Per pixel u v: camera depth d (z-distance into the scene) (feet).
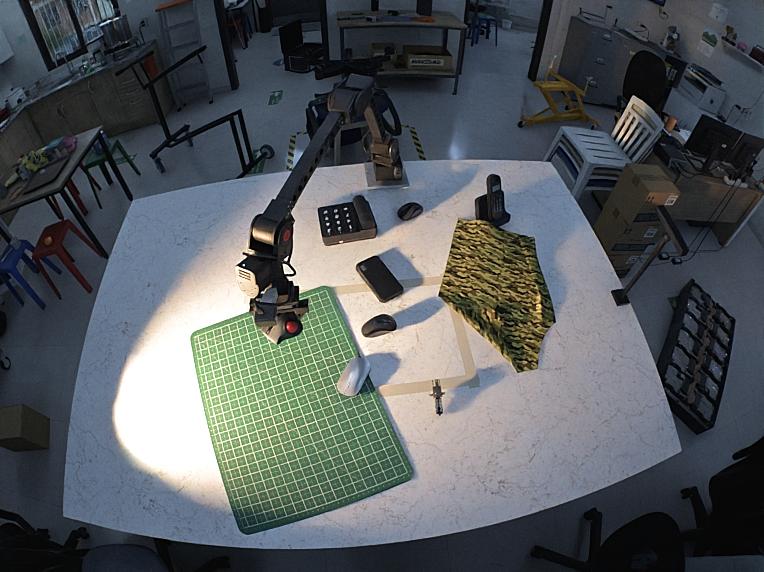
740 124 7.696
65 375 5.525
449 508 2.501
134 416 2.820
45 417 4.834
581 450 2.695
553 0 9.264
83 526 3.956
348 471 2.671
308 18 16.646
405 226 4.083
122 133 10.566
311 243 3.945
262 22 15.634
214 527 2.346
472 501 2.524
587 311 3.480
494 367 3.167
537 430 2.828
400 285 3.587
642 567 2.472
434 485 2.611
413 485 2.615
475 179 4.574
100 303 3.505
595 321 3.412
